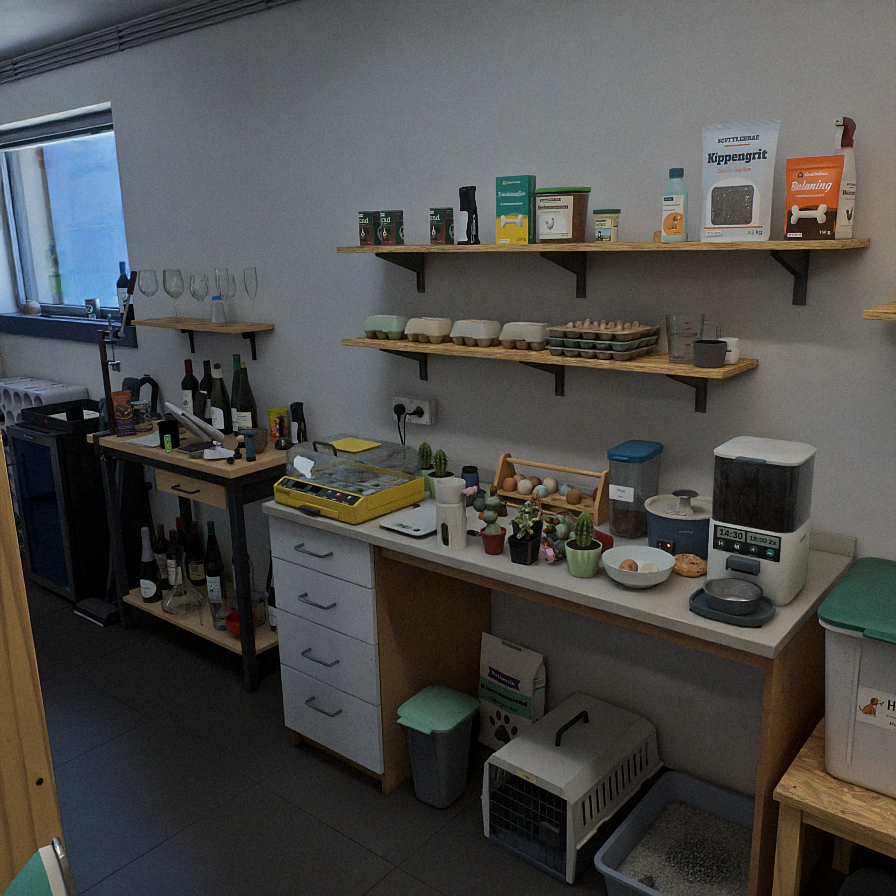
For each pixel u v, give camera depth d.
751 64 2.053
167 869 2.339
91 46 3.785
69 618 3.920
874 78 1.896
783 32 1.995
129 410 3.554
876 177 1.933
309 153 3.060
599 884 2.249
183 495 3.275
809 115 1.995
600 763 2.313
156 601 3.697
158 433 3.526
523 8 2.407
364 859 2.359
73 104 3.972
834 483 2.130
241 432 3.080
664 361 2.181
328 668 2.649
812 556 2.134
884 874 2.067
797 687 1.891
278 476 3.286
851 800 1.709
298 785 2.685
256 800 2.618
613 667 2.672
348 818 2.527
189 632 3.752
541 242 2.309
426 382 2.927
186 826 2.509
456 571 2.271
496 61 2.497
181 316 3.768
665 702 2.577
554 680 2.835
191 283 3.671
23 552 4.775
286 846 2.417
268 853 2.391
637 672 2.619
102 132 4.111
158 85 3.536
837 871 2.276
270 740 2.930
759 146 1.933
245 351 3.529
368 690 2.546
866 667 1.669
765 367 2.180
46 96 4.108
